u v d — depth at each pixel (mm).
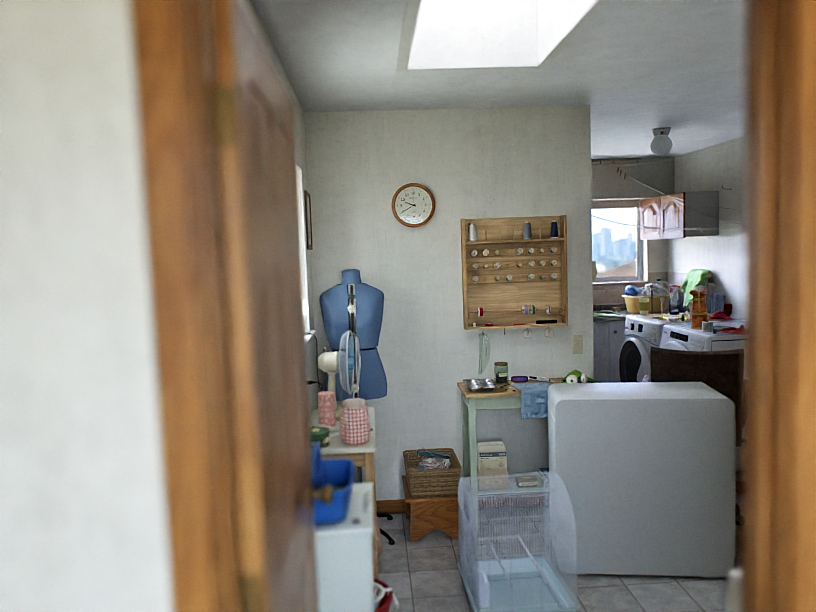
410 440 3991
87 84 861
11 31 850
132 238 880
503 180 3889
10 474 898
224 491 946
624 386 3337
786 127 912
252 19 2114
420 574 3248
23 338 883
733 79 3386
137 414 900
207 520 903
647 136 5131
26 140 862
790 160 916
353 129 3820
